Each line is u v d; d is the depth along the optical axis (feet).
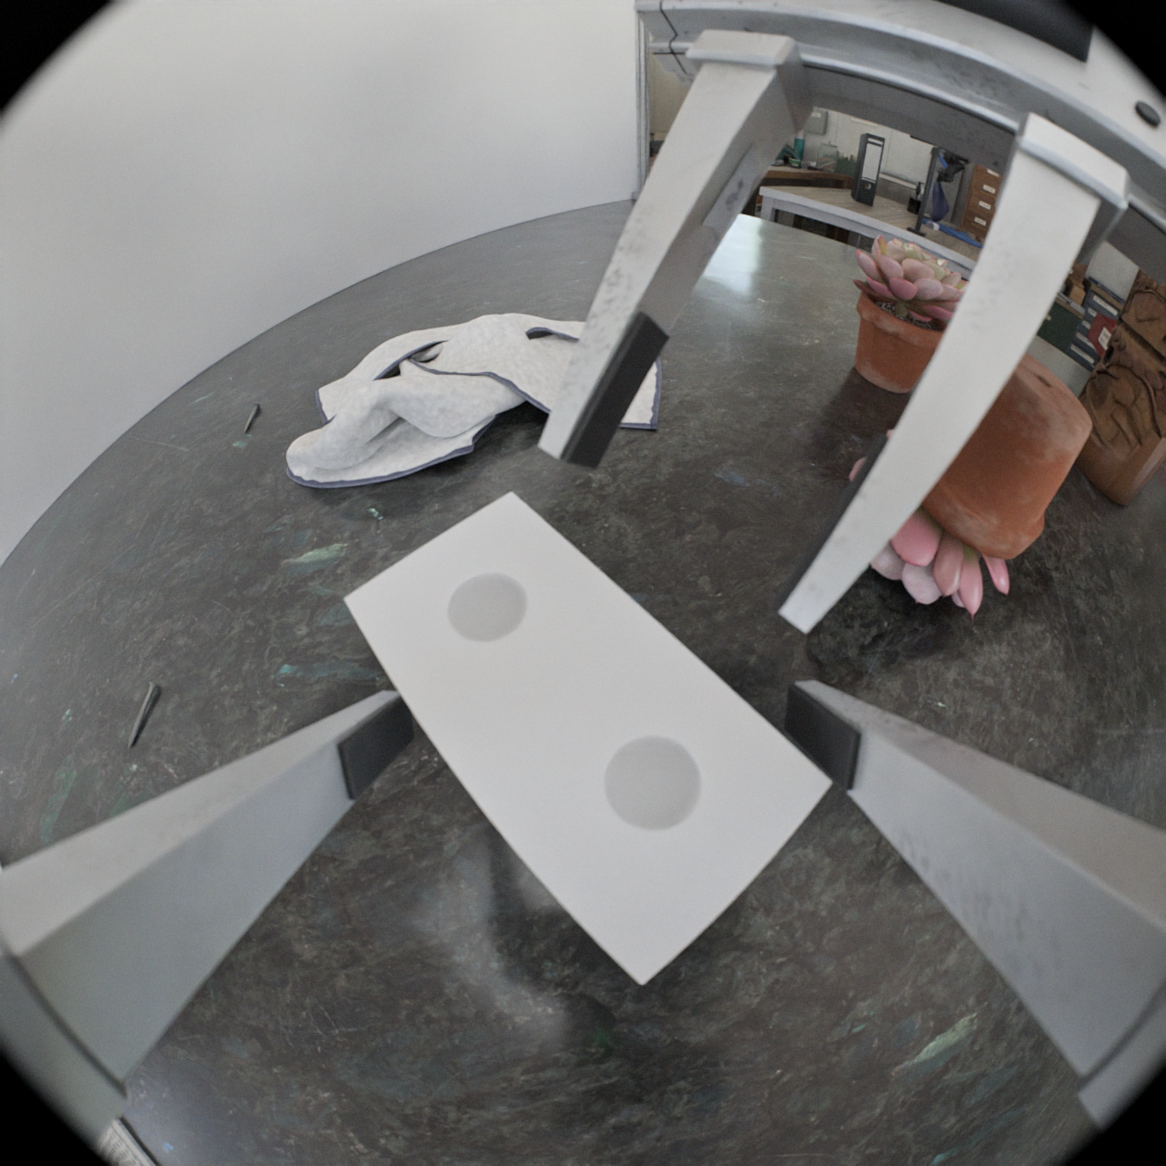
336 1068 0.271
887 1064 0.248
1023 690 0.495
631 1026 0.326
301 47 0.670
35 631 0.618
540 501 0.736
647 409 0.870
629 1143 0.234
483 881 0.423
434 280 1.489
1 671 0.543
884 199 5.327
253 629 0.614
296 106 0.868
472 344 0.862
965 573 0.484
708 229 0.234
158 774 0.466
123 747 0.483
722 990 0.342
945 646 0.552
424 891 0.414
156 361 1.109
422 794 0.479
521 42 1.208
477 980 0.357
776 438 0.820
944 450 0.168
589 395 0.264
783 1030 0.304
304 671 0.572
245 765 0.185
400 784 0.486
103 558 0.741
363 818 0.460
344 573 0.669
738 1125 0.236
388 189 1.426
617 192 2.377
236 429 0.975
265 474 0.840
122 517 0.823
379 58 0.913
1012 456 0.358
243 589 0.661
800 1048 0.287
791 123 0.203
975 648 0.545
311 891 0.402
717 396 0.904
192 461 0.918
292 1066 0.260
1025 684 0.500
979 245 3.546
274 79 0.714
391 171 1.372
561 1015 0.335
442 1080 0.281
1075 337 5.027
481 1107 0.263
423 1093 0.267
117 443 1.094
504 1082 0.285
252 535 0.734
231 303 1.240
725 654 0.570
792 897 0.394
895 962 0.327
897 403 0.914
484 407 0.793
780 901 0.394
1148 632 0.507
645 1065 0.296
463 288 1.388
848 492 0.199
